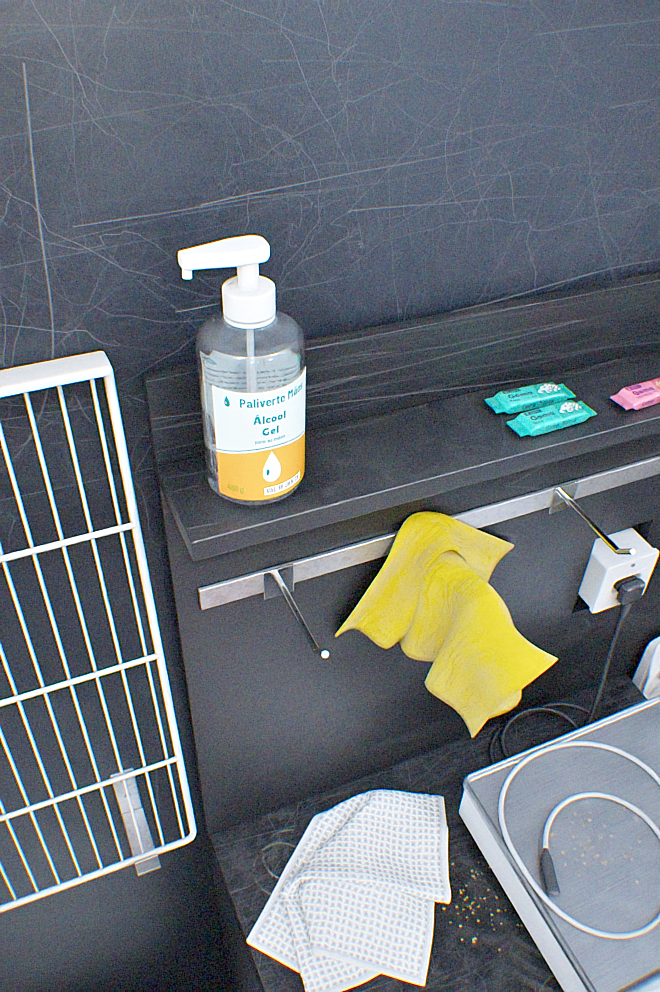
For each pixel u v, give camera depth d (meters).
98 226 0.500
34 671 0.709
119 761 0.762
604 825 0.889
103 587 0.649
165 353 0.573
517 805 0.905
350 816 0.981
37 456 0.581
